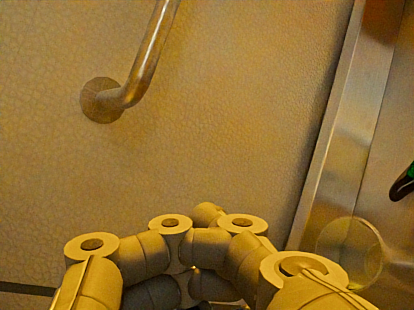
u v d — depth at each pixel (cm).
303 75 42.4
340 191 43.9
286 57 40.3
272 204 41.3
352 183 45.4
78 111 27.2
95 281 8.4
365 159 46.8
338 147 42.7
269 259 8.9
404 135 44.1
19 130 24.8
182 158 33.3
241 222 11.8
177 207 33.4
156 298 11.4
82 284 8.1
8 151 24.5
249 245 10.2
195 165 34.2
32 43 24.7
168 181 32.6
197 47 33.0
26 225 25.6
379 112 48.1
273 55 39.0
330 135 41.7
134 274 10.2
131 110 29.8
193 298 12.2
